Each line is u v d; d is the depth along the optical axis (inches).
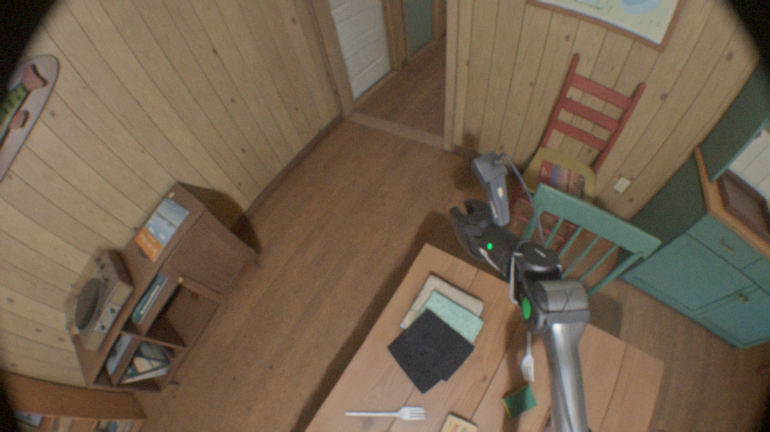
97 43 22.73
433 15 112.31
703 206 27.94
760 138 19.10
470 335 26.44
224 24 42.21
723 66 18.60
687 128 31.45
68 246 31.76
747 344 31.76
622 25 27.15
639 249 24.44
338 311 60.82
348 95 89.12
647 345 45.89
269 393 52.93
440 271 31.51
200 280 50.72
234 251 56.94
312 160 86.04
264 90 61.33
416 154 81.36
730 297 30.75
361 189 77.12
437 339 26.06
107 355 36.25
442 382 25.64
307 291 64.06
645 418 19.25
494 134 65.76
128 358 38.30
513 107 55.77
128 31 26.52
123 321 35.52
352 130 91.00
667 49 24.68
